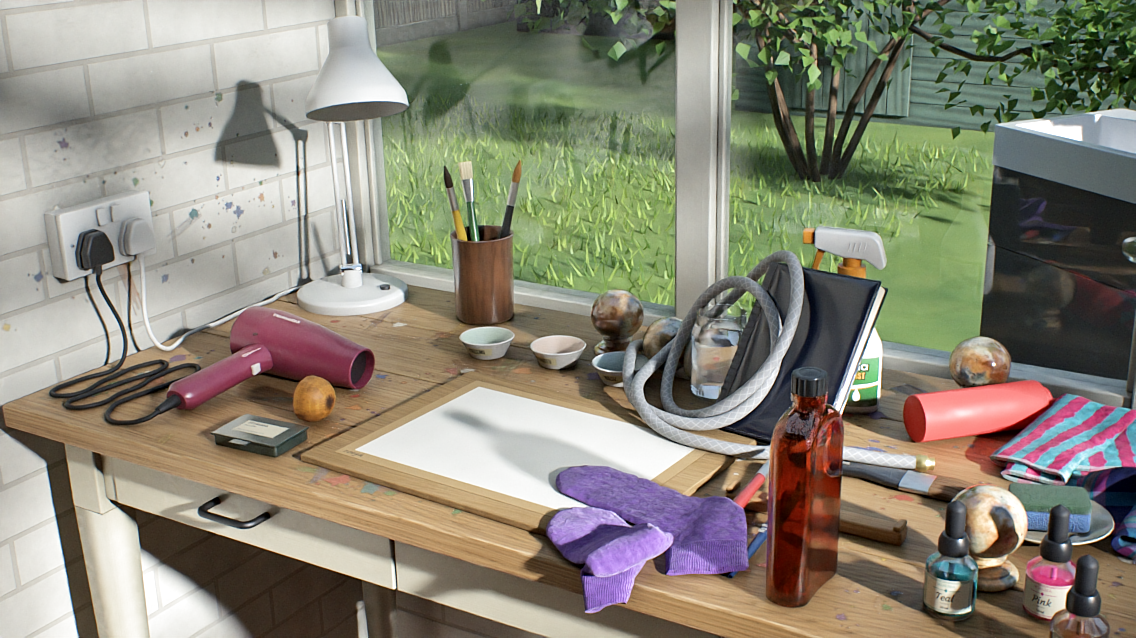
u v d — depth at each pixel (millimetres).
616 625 1377
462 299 1980
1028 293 2940
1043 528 1332
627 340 1845
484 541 1364
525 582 1425
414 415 1649
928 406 1542
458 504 1426
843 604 1237
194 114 1969
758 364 1591
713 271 1980
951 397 1555
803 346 1566
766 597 1251
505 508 1411
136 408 1711
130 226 1836
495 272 1959
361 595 2491
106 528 1776
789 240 5294
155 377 1801
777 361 1545
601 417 1632
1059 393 1758
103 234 1794
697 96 1896
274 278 2164
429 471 1498
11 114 1711
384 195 2323
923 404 1543
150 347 1966
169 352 1904
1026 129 2884
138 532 2003
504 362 1841
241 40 2024
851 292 1558
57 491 1865
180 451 1584
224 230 2055
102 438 1641
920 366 1847
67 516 1886
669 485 1455
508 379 1781
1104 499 1398
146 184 1913
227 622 2196
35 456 1824
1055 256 2849
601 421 1621
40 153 1757
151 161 1914
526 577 1347
